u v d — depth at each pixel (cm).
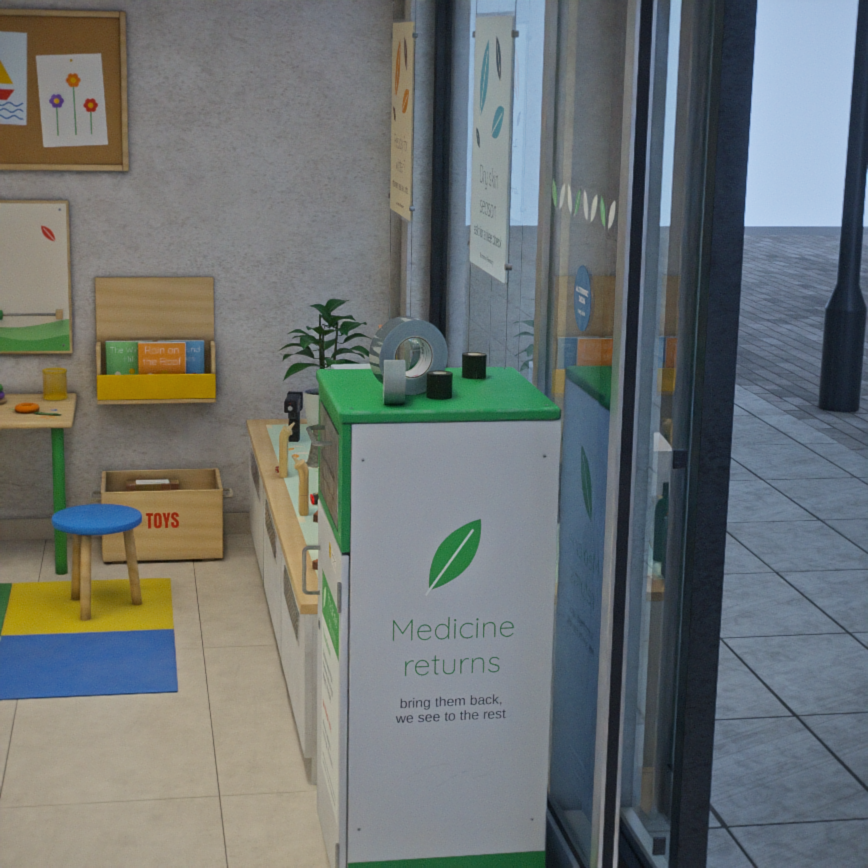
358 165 584.2
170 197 575.7
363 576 323.2
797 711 452.7
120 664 473.2
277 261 586.7
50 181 567.8
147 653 482.1
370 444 317.7
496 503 324.5
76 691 453.0
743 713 450.6
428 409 318.4
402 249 589.0
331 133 580.2
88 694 452.2
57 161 565.6
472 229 426.6
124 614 514.4
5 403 565.1
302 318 592.6
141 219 575.7
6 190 566.0
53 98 560.8
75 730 430.0
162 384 578.2
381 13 574.2
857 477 704.7
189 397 580.8
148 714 441.1
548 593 330.5
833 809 394.4
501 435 321.7
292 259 587.4
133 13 560.5
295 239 586.1
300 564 420.5
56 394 578.7
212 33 566.2
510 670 332.7
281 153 578.8
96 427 588.6
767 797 400.0
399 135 542.2
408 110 523.4
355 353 571.5
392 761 332.6
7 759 411.9
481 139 413.4
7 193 566.3
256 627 508.4
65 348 578.8
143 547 566.0
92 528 501.1
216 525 568.6
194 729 432.1
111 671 467.8
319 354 565.1
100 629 501.4
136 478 589.7
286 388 597.1
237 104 572.7
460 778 335.9
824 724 443.8
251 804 390.3
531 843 341.8
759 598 545.4
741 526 627.4
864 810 394.2
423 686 330.3
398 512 321.6
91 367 583.8
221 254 582.9
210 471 593.7
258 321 590.2
